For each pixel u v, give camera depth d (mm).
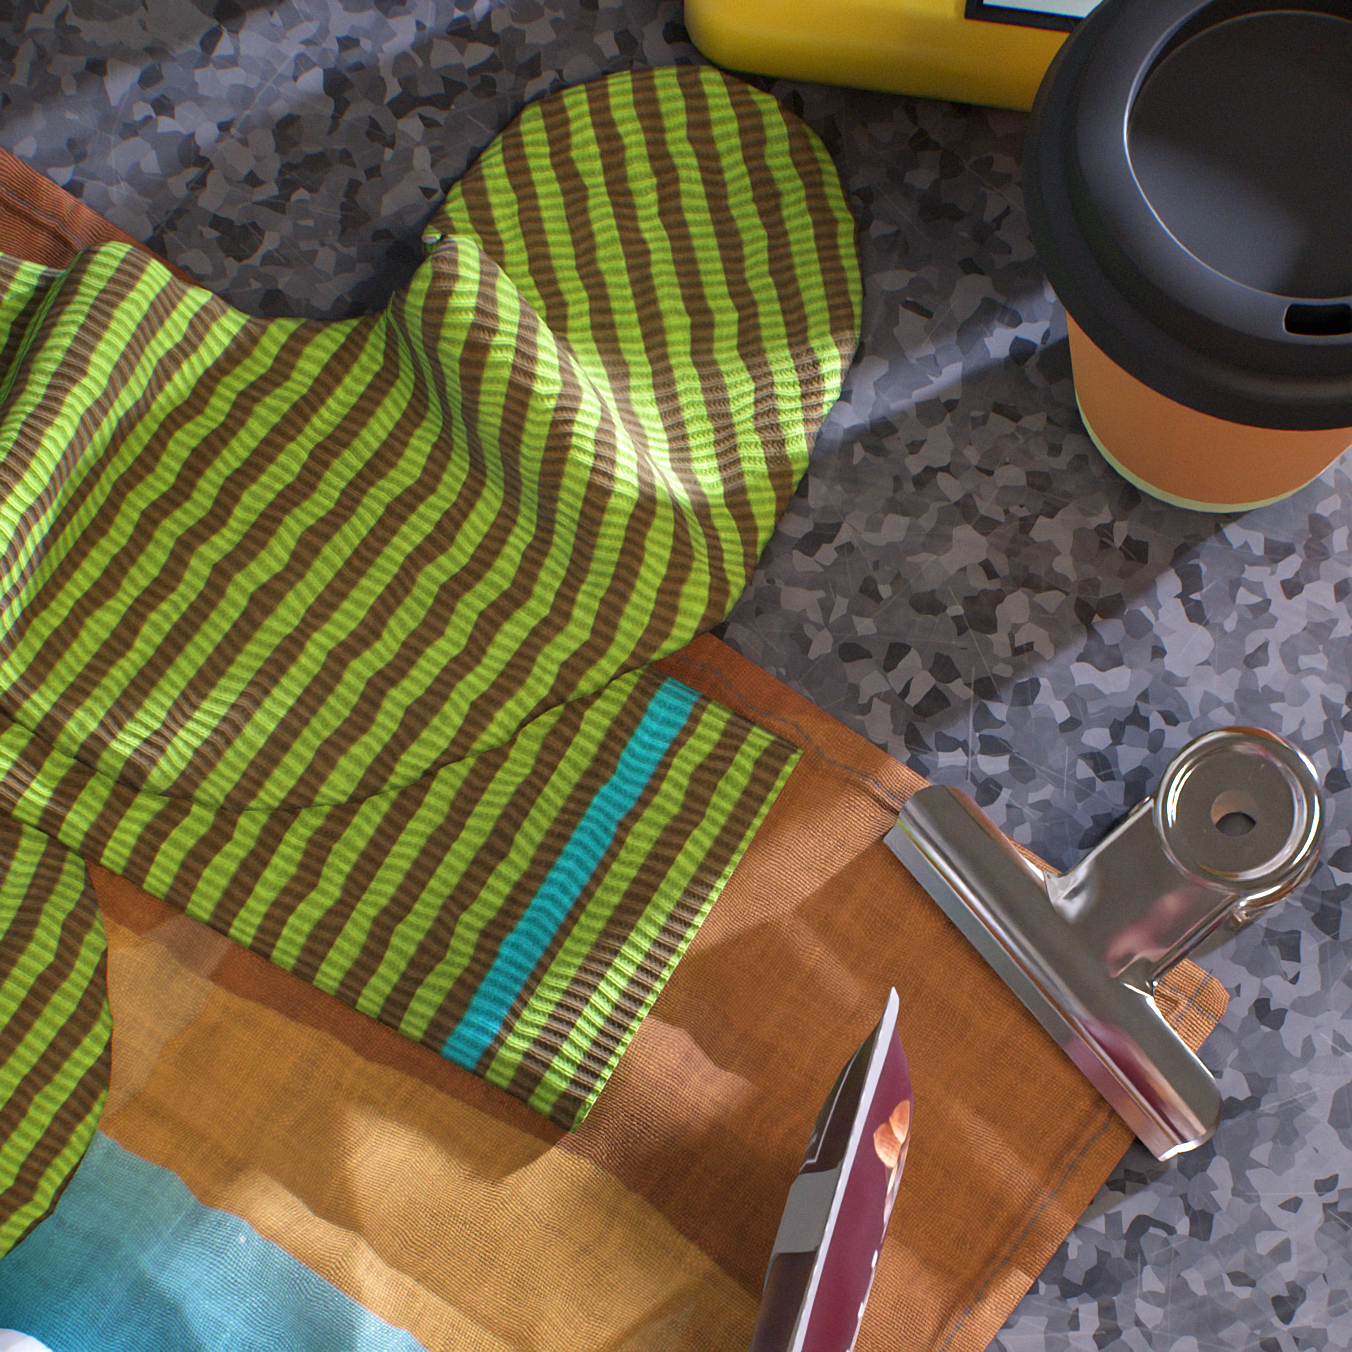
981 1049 686
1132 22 603
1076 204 601
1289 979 692
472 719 685
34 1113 672
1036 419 710
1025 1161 683
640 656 688
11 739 681
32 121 713
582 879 685
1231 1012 691
